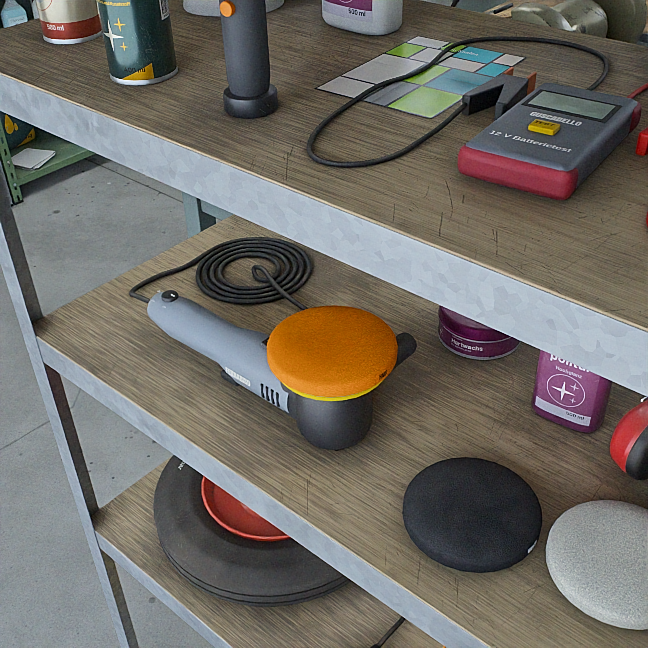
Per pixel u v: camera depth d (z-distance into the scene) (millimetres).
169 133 694
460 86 757
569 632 733
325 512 850
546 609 752
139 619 1802
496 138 602
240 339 970
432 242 543
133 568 1302
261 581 1183
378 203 587
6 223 1043
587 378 880
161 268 1230
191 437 943
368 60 822
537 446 915
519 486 835
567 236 544
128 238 3104
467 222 562
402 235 555
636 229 548
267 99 708
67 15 873
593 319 483
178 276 1211
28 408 2360
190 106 740
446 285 550
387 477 885
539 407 942
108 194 3392
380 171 627
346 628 1189
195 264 1236
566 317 496
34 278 2903
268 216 643
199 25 928
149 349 1075
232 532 1250
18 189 3323
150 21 757
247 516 1295
